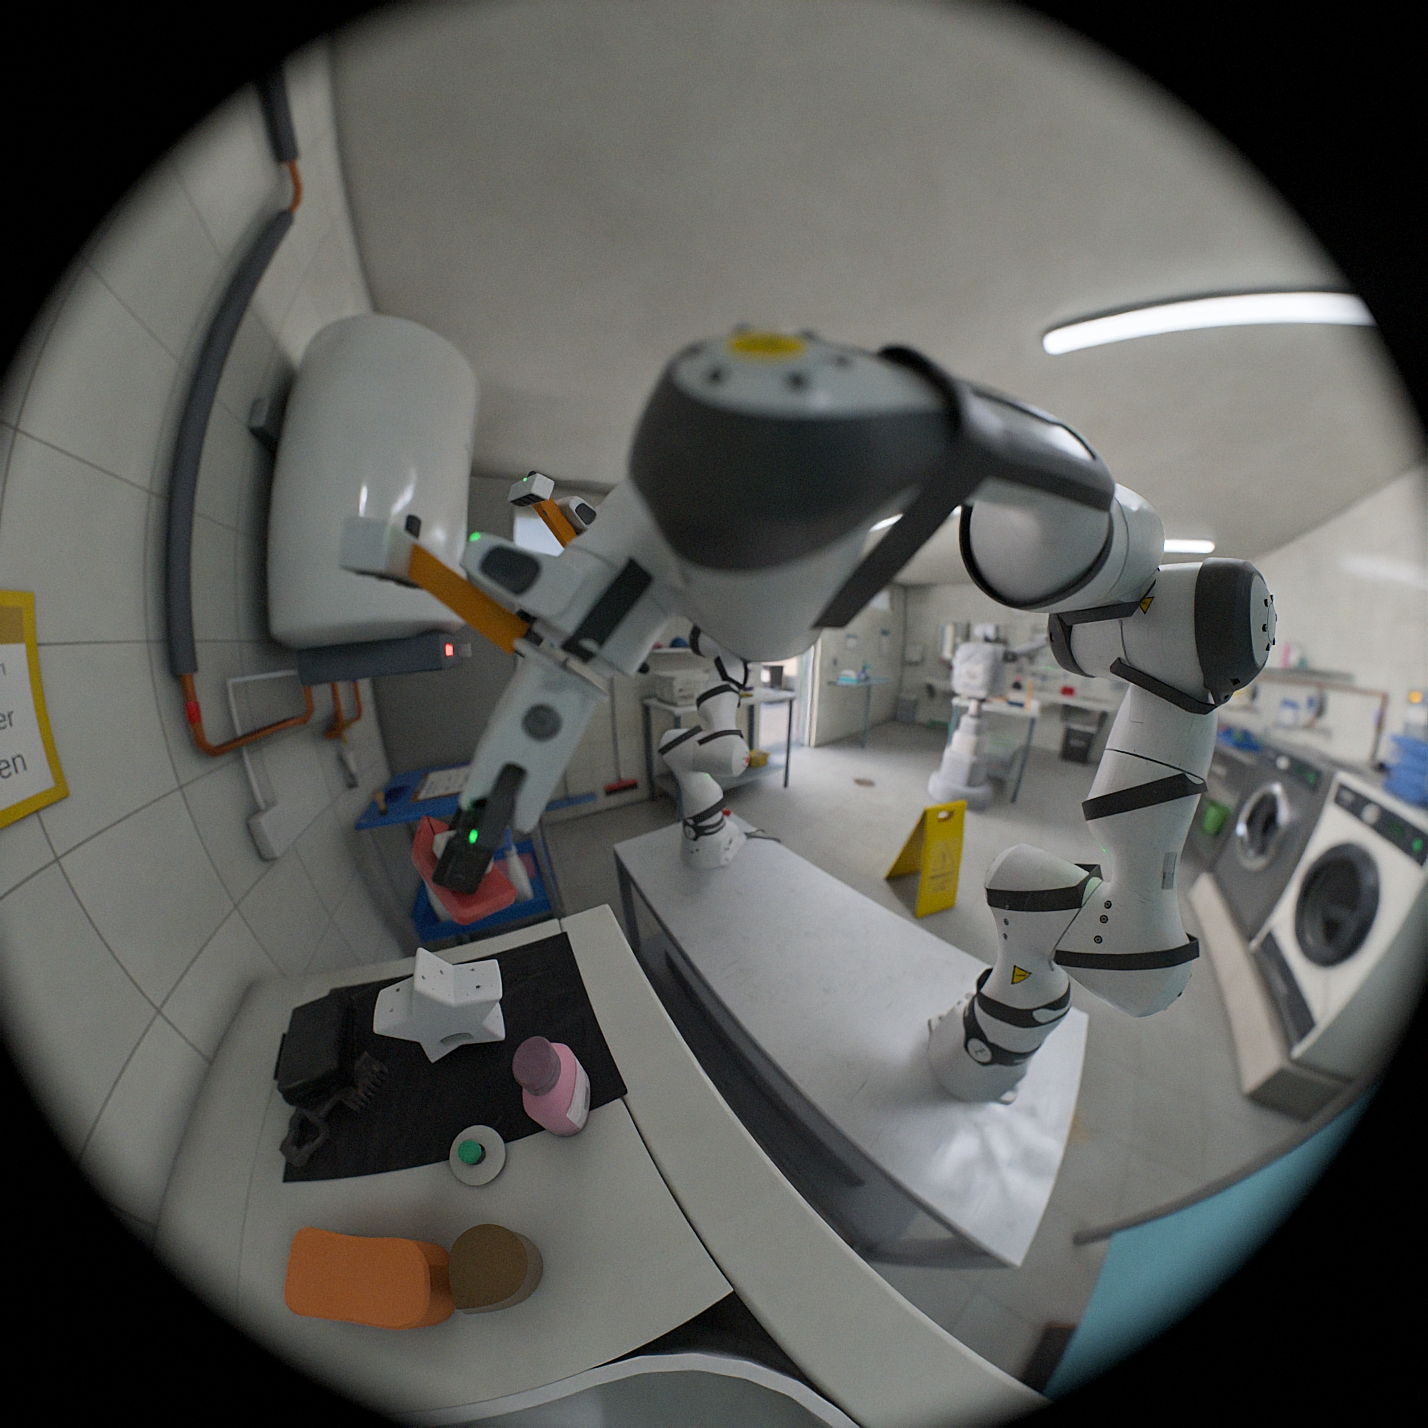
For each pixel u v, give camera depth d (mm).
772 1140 390
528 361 740
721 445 65
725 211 291
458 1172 84
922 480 75
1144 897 120
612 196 236
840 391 57
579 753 2226
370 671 416
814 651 3684
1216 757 838
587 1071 211
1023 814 1919
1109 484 69
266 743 307
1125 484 798
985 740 2132
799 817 2291
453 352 332
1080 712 2817
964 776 2186
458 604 145
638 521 162
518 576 143
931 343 594
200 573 150
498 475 1498
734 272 474
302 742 414
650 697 2481
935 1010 356
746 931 599
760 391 57
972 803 2101
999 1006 217
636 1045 246
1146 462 578
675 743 786
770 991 454
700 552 98
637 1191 107
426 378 311
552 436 1238
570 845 1934
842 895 681
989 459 67
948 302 421
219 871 157
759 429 61
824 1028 372
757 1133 415
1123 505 94
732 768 725
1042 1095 156
